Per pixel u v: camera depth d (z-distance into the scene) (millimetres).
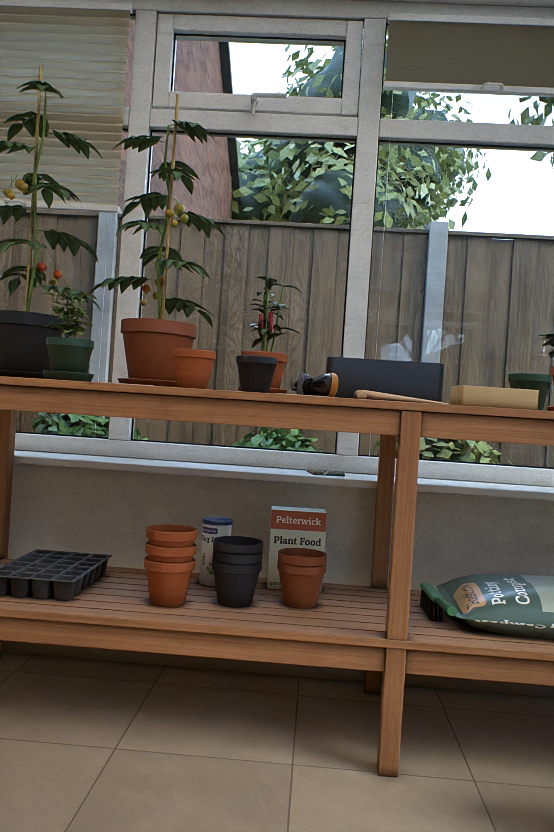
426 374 1854
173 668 2162
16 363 1885
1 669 2067
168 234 1927
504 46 2261
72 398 1639
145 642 1629
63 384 1628
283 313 4016
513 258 3952
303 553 1898
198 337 4048
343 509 2163
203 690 2010
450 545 2147
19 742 1641
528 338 3947
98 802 1417
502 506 2139
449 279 3977
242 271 4028
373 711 1942
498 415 1578
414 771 1625
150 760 1597
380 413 1603
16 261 4102
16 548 2214
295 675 2157
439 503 2148
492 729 1876
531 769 1670
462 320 3973
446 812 1463
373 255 3991
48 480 2209
